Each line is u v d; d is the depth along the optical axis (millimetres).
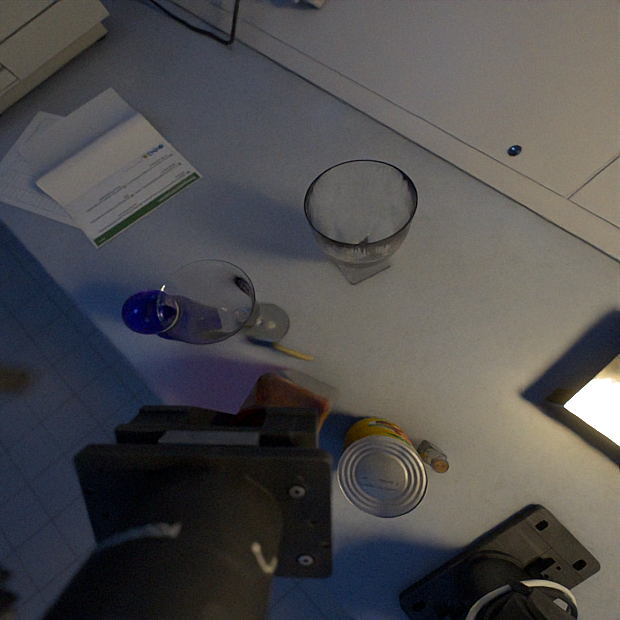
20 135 591
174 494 112
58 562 1252
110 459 128
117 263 493
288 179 484
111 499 134
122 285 482
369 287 426
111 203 517
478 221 426
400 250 432
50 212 534
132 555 91
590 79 343
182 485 116
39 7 520
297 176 483
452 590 327
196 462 126
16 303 1573
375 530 358
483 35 378
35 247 524
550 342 378
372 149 475
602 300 381
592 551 326
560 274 395
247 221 477
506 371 378
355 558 355
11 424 1422
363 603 344
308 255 450
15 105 612
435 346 396
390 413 385
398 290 419
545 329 382
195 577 88
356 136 485
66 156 546
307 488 126
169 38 595
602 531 329
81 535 1264
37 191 550
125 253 495
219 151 516
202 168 512
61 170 516
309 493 127
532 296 393
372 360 403
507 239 415
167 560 90
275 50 532
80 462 129
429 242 429
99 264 497
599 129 353
